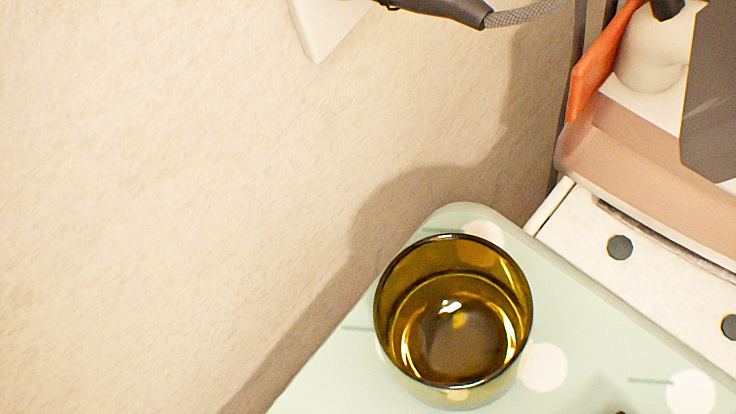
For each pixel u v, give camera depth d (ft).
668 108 1.618
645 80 1.597
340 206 1.841
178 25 1.087
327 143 1.618
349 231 1.965
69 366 1.345
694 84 0.301
